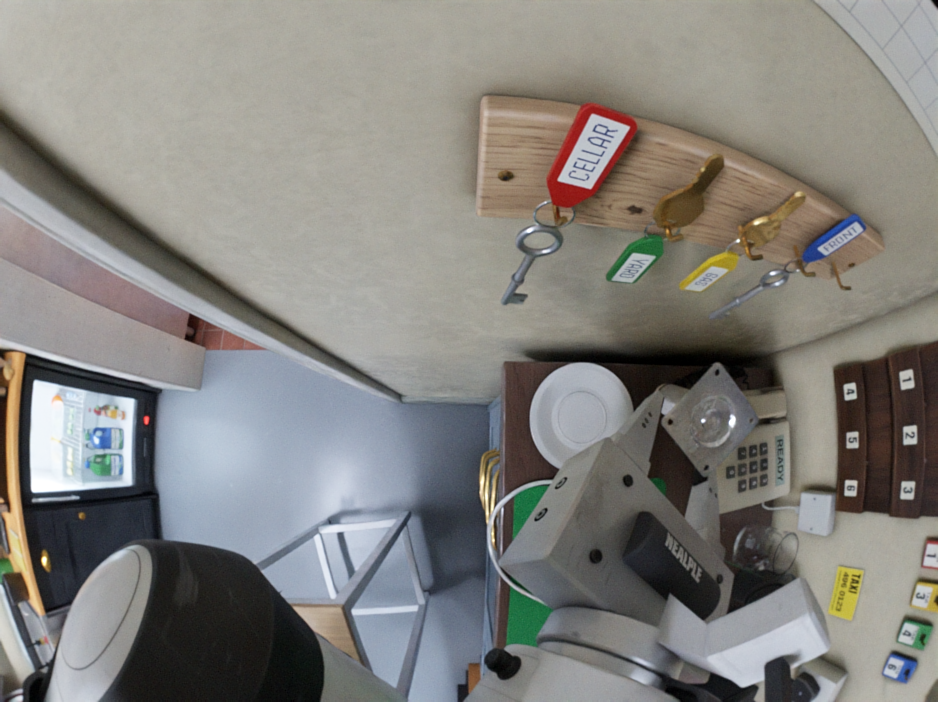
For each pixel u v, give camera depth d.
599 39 0.070
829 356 0.319
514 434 0.440
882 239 0.102
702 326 0.351
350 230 0.197
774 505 0.409
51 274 0.509
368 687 0.092
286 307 0.331
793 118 0.068
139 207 0.132
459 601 1.206
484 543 1.258
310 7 0.056
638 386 0.451
